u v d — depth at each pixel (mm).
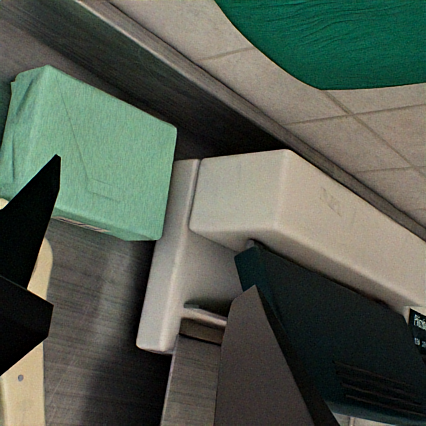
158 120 687
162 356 752
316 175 687
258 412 182
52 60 654
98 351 685
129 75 680
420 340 925
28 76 602
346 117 741
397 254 815
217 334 726
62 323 653
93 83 691
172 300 692
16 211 141
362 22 383
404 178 882
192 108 730
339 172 869
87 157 615
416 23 375
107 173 632
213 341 721
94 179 619
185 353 689
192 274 714
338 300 745
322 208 693
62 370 652
